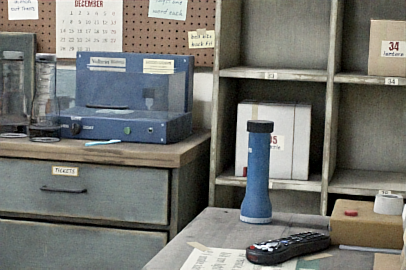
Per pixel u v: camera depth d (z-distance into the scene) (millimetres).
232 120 2904
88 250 2529
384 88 2882
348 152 2929
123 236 2502
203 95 3035
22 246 2571
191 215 2668
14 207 2563
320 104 2931
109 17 3051
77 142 2591
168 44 3021
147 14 3027
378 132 2901
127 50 3054
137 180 2475
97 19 3061
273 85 2957
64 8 3081
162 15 3013
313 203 2972
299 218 1767
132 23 3039
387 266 1403
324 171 2595
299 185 2615
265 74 2600
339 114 2921
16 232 2570
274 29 2935
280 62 2943
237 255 1466
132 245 2499
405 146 2888
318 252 1505
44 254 2559
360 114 2907
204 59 3000
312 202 2973
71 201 2523
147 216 2480
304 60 2926
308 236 1517
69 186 2520
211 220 1721
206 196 2877
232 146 2933
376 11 2860
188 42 3005
